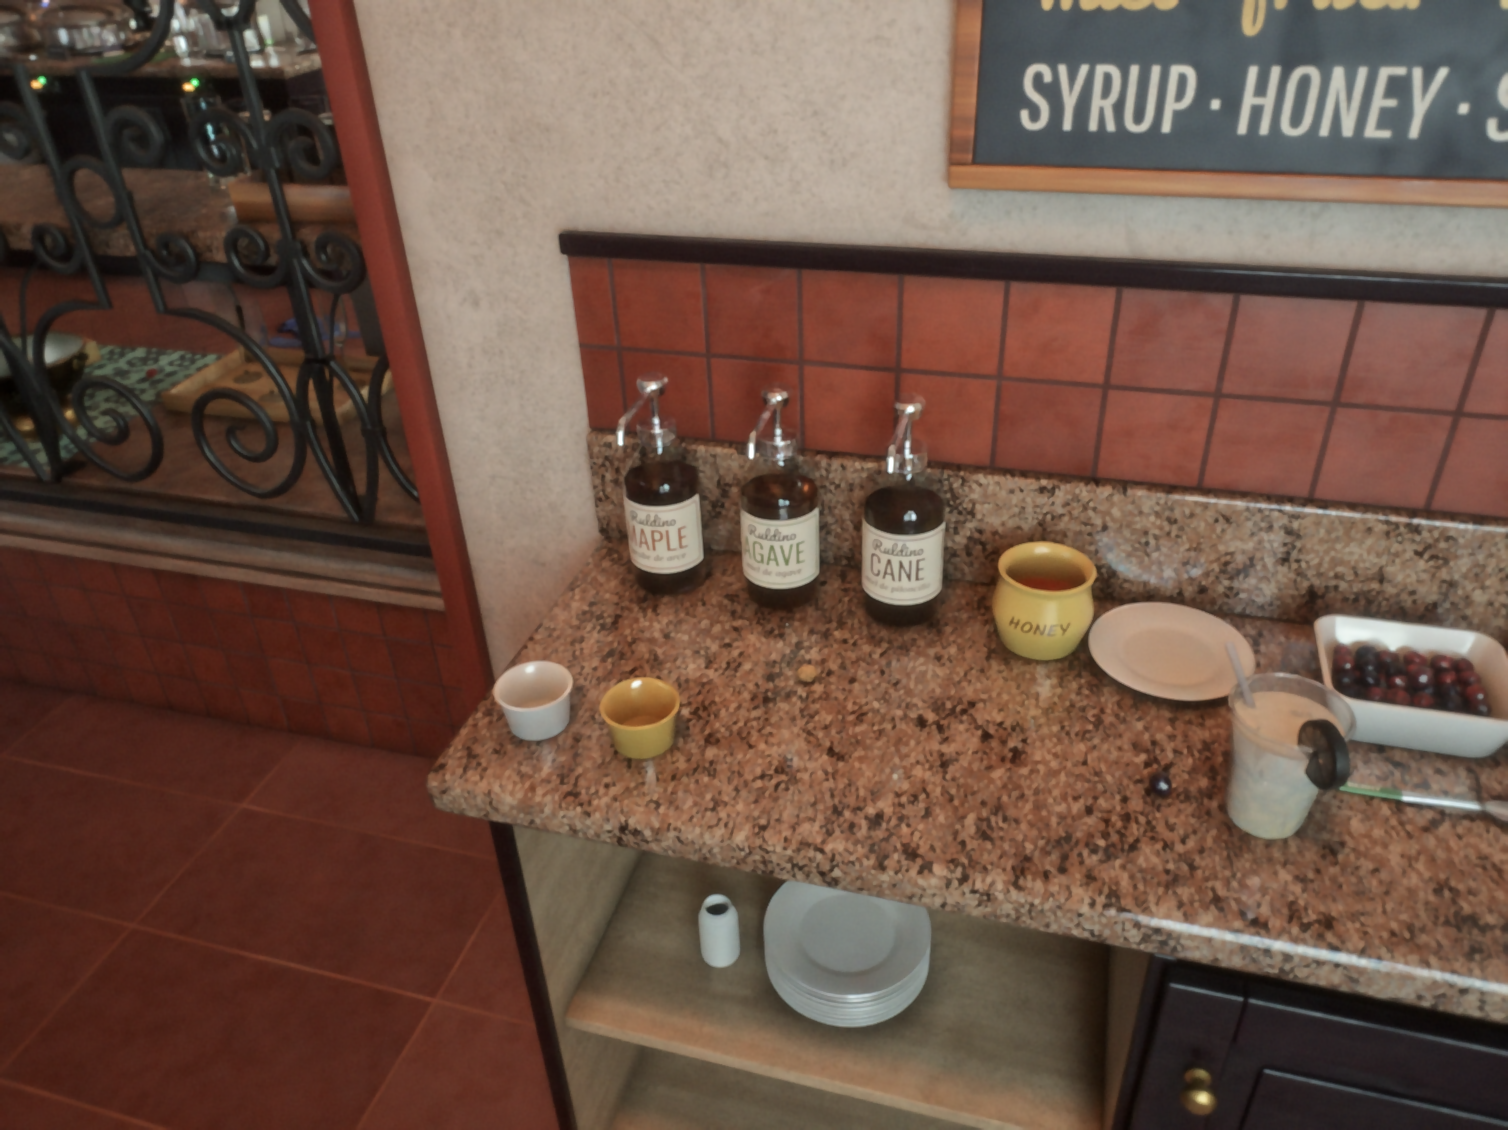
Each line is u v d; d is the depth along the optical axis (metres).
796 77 1.075
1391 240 1.006
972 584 1.289
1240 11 0.934
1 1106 1.775
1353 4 0.910
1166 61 0.968
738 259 1.166
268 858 2.189
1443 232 0.991
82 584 2.429
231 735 2.498
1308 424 1.102
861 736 1.082
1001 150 1.044
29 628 2.568
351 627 2.260
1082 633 1.155
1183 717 1.086
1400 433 1.081
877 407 1.222
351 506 2.011
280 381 1.901
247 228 1.758
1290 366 1.077
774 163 1.124
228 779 2.380
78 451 2.333
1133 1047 1.053
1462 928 0.872
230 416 2.444
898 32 1.029
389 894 2.102
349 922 2.051
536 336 1.309
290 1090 1.779
